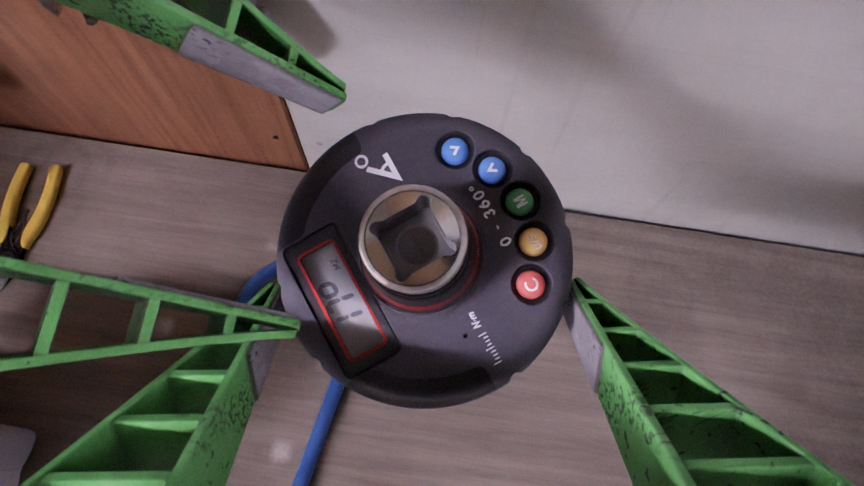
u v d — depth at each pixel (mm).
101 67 427
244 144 513
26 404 452
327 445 449
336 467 443
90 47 404
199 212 516
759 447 106
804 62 312
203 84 428
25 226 501
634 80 349
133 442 110
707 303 502
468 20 322
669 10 292
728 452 114
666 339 489
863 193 430
